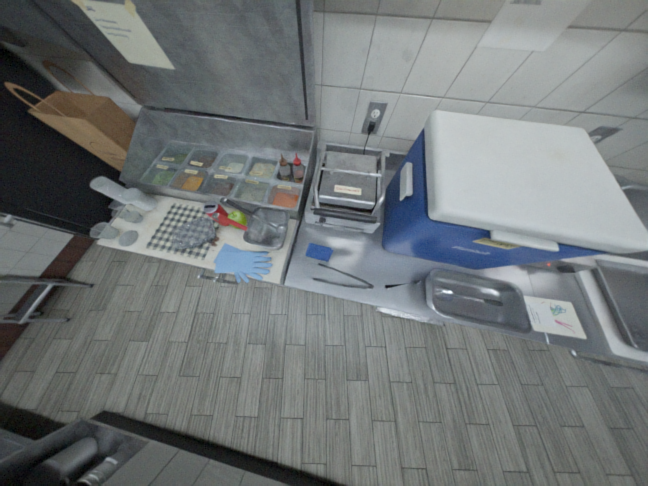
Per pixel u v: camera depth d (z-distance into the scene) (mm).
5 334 1274
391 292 578
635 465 1030
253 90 549
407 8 381
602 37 364
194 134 796
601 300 550
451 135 409
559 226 309
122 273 1533
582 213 319
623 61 387
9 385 1215
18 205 731
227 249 643
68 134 745
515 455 1051
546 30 370
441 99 522
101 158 881
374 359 1256
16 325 1314
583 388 1177
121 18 434
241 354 1276
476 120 430
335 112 624
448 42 414
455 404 1150
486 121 428
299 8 354
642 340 503
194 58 491
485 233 363
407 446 1072
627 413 1124
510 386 1185
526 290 576
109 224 692
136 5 403
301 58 437
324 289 584
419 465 1038
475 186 347
